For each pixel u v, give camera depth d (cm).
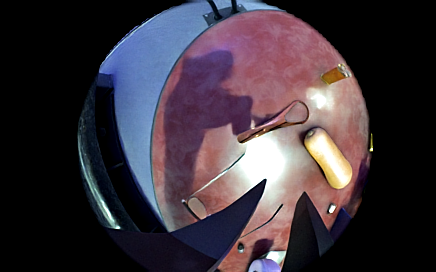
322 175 23.8
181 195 28.8
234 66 22.9
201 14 66.4
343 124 21.4
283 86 22.3
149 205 96.7
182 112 25.7
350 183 22.9
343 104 20.7
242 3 60.7
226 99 24.2
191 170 27.4
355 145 21.5
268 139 24.3
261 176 25.6
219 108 24.6
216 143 25.8
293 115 23.0
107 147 89.8
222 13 64.1
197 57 23.4
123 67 80.5
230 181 26.6
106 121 85.9
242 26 21.0
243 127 24.6
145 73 79.0
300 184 24.8
